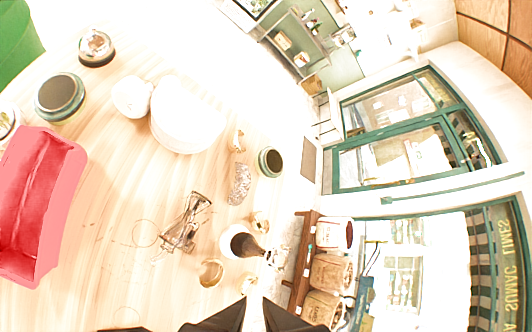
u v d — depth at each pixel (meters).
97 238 0.134
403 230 8.131
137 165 0.214
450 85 1.188
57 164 0.107
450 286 3.222
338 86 2.928
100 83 0.172
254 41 2.027
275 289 1.225
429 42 1.381
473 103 0.820
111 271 0.132
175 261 0.216
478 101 0.763
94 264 0.116
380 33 1.645
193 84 0.331
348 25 1.634
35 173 0.074
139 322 0.123
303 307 1.047
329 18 1.799
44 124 0.090
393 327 4.121
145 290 0.158
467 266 3.020
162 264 0.198
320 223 1.459
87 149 0.151
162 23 0.968
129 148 0.208
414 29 1.242
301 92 2.715
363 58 2.211
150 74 0.253
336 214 1.787
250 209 0.372
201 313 0.205
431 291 3.884
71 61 0.120
